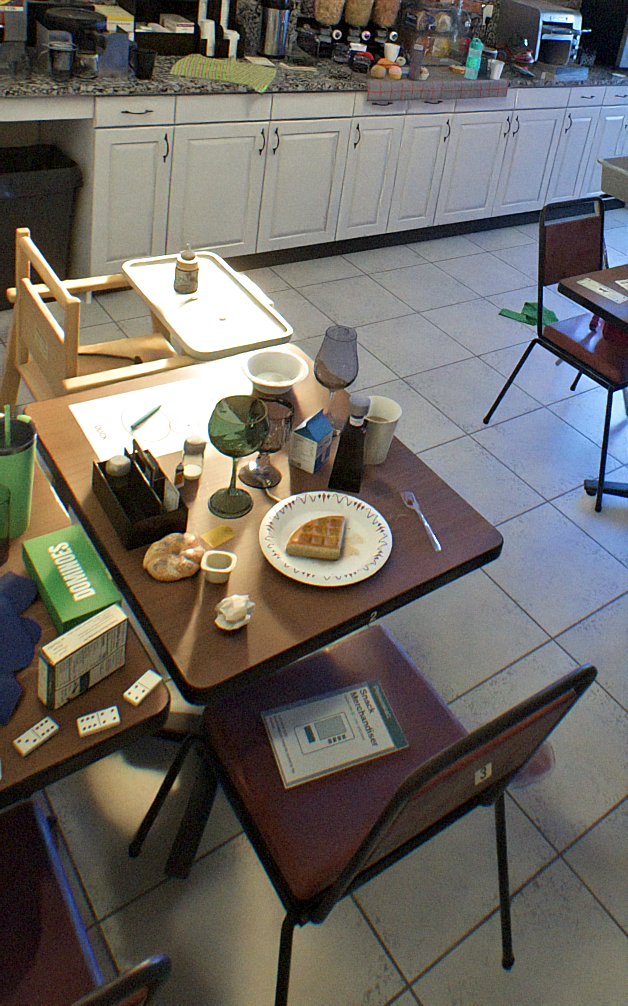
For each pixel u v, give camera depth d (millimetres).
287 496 1606
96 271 3474
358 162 4129
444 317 3962
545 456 3123
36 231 3318
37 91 3045
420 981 1585
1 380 2205
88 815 1745
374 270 4284
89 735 1129
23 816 1292
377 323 3801
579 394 3555
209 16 3900
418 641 2279
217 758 1484
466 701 2139
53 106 3135
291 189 3934
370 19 4605
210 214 3712
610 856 1853
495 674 2229
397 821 1126
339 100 3914
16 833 1269
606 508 2916
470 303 4138
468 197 4710
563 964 1650
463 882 1753
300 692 1562
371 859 1190
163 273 2328
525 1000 1586
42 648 1133
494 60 4541
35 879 1220
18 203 3226
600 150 5308
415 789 1061
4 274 3307
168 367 1959
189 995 1506
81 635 1160
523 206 5040
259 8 4170
